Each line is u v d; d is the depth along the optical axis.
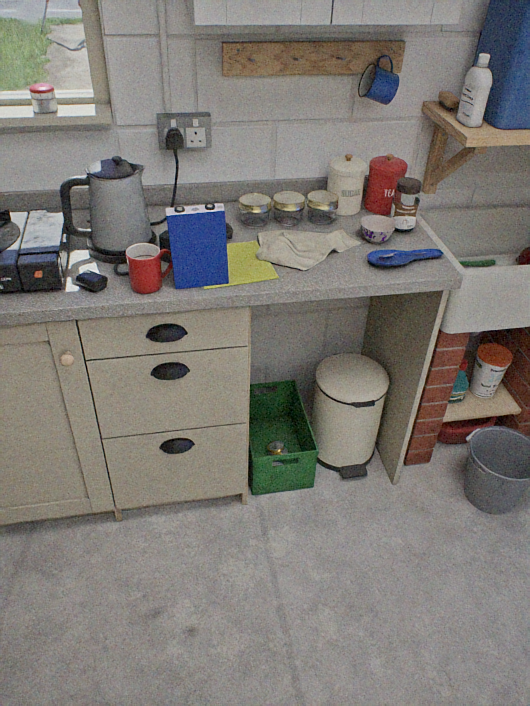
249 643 1.681
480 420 2.319
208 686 1.590
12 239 1.425
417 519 2.020
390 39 1.626
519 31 1.435
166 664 1.630
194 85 1.612
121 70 1.553
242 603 1.771
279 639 1.692
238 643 1.680
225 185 1.781
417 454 2.161
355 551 1.918
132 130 1.655
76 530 1.946
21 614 1.725
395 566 1.881
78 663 1.625
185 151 1.716
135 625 1.711
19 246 1.410
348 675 1.623
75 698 1.557
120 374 1.557
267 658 1.651
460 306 1.717
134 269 1.375
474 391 2.181
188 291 1.433
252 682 1.601
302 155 1.788
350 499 2.075
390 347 2.022
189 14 1.388
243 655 1.655
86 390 1.570
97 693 1.568
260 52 1.563
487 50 1.573
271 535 1.954
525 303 1.756
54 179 1.698
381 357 2.116
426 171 1.880
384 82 1.589
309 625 1.726
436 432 2.100
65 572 1.831
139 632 1.696
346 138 1.779
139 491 1.867
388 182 1.716
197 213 1.323
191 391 1.640
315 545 1.930
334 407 1.986
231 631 1.706
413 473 2.173
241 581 1.826
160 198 1.770
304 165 1.809
